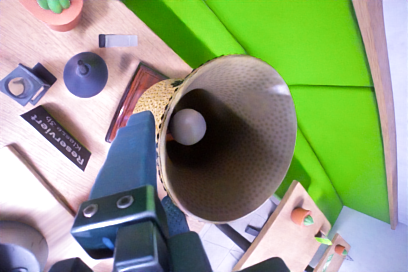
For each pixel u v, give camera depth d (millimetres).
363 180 1075
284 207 645
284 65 730
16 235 232
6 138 239
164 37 611
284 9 507
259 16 589
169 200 162
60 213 284
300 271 888
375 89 496
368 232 1494
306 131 1062
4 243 216
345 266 1463
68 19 214
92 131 311
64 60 265
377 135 684
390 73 498
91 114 306
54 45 252
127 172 58
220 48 725
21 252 226
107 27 290
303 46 588
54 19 206
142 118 119
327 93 701
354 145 854
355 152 896
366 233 1501
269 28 611
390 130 602
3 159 231
